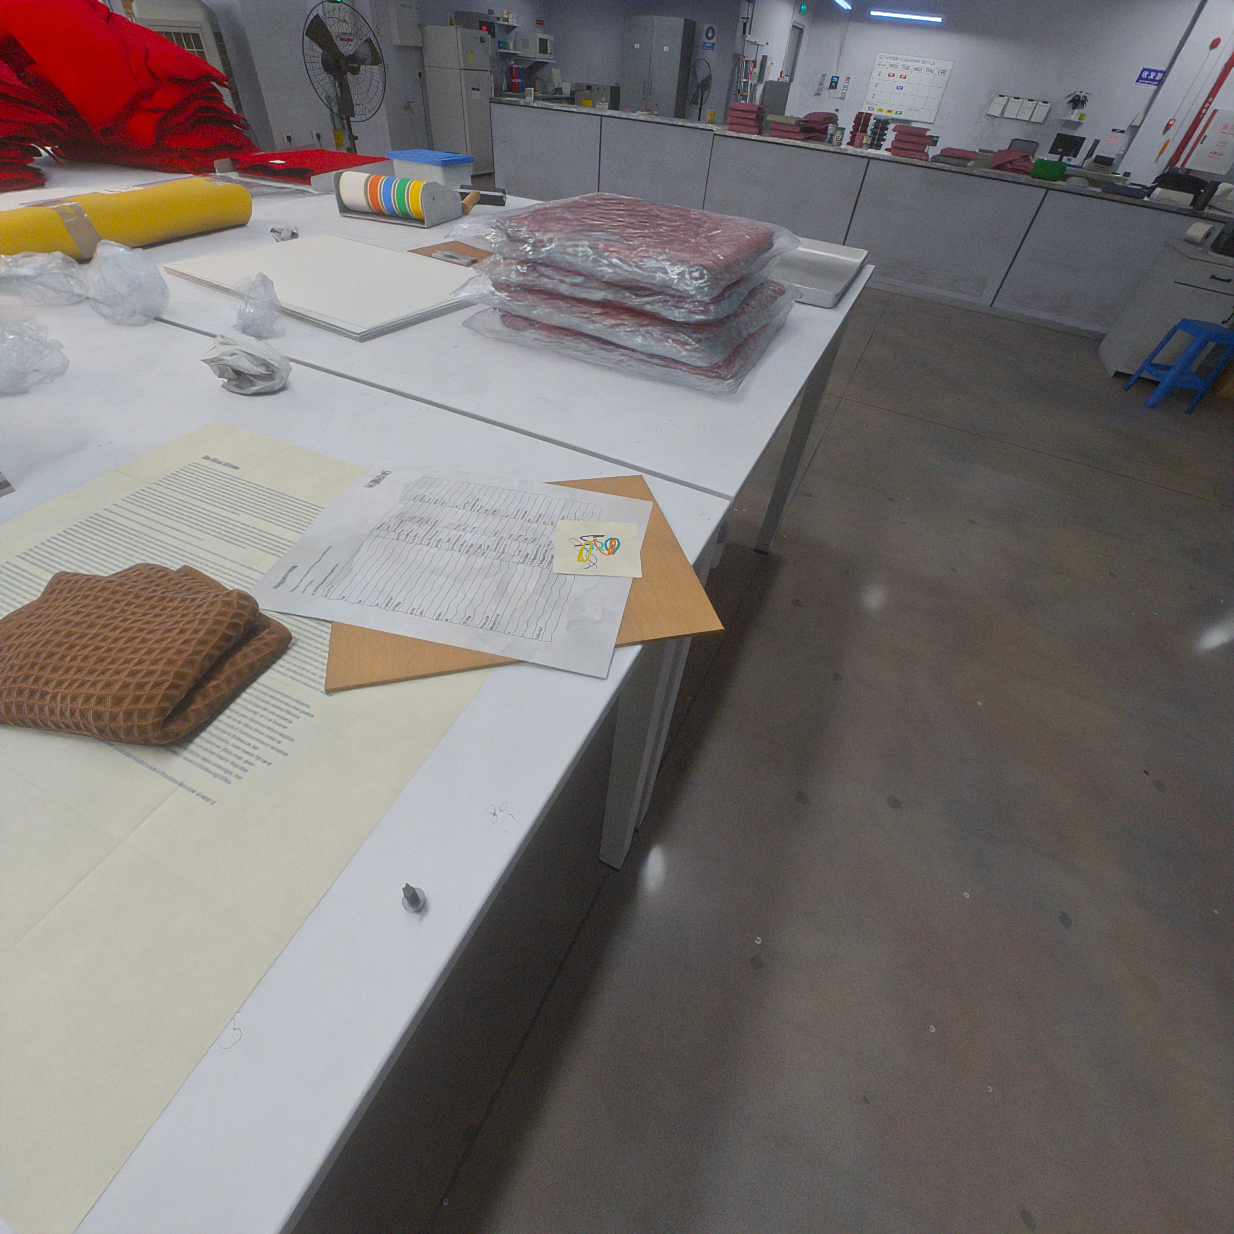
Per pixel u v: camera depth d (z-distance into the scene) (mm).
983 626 1768
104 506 460
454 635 384
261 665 351
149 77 1389
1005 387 3295
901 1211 815
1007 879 1195
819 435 2623
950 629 1746
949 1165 856
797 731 1429
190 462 515
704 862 1175
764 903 1125
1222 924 1153
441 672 363
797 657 1611
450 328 805
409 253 1029
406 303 829
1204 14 7813
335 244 1040
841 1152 861
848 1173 843
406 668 361
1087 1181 849
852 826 1257
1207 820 1330
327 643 376
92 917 250
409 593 409
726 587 1802
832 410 2836
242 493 487
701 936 1073
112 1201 187
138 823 282
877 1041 971
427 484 513
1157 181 4078
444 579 422
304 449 545
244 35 4618
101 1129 200
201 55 4168
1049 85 9093
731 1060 938
